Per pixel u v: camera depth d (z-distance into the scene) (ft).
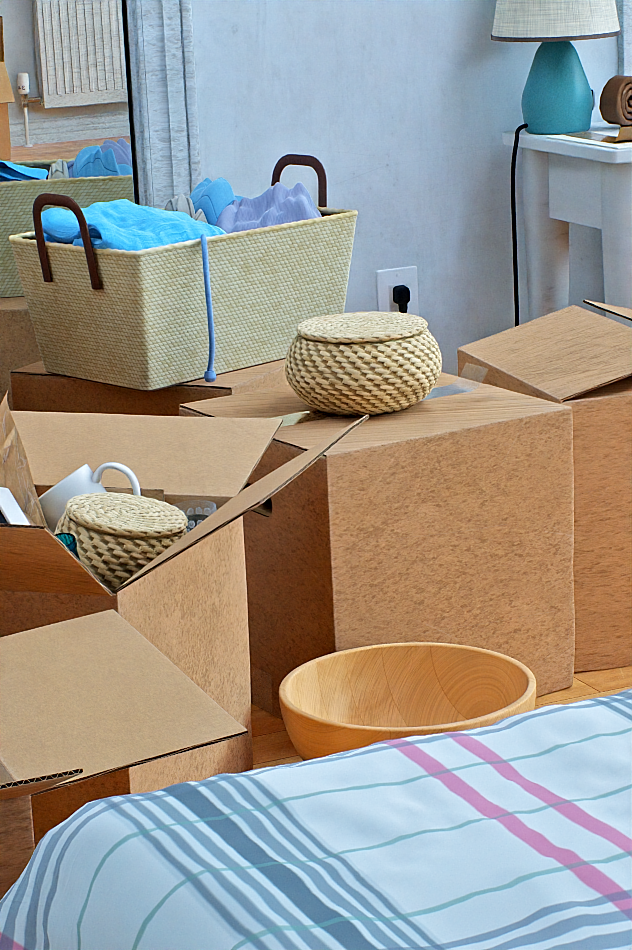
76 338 10.034
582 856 4.245
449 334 12.196
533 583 9.246
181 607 7.631
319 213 10.465
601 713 4.961
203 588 7.823
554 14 11.402
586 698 9.348
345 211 10.452
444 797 4.569
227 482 8.254
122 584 7.139
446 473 8.918
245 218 10.443
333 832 4.436
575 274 12.431
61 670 6.362
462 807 4.521
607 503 9.480
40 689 6.248
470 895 4.130
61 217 9.992
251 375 10.029
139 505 7.901
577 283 12.448
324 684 8.673
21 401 10.366
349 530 8.729
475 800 4.550
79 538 7.672
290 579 9.001
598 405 9.371
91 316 9.904
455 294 12.161
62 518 7.792
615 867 4.204
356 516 8.734
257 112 11.498
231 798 4.593
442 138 11.941
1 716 6.102
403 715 8.761
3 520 7.901
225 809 4.544
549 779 4.656
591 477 9.432
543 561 9.252
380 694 8.774
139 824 4.476
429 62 11.822
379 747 4.834
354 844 4.380
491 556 9.107
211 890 4.161
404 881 4.203
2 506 7.960
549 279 11.978
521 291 12.318
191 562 7.709
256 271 10.047
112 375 9.934
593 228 12.417
